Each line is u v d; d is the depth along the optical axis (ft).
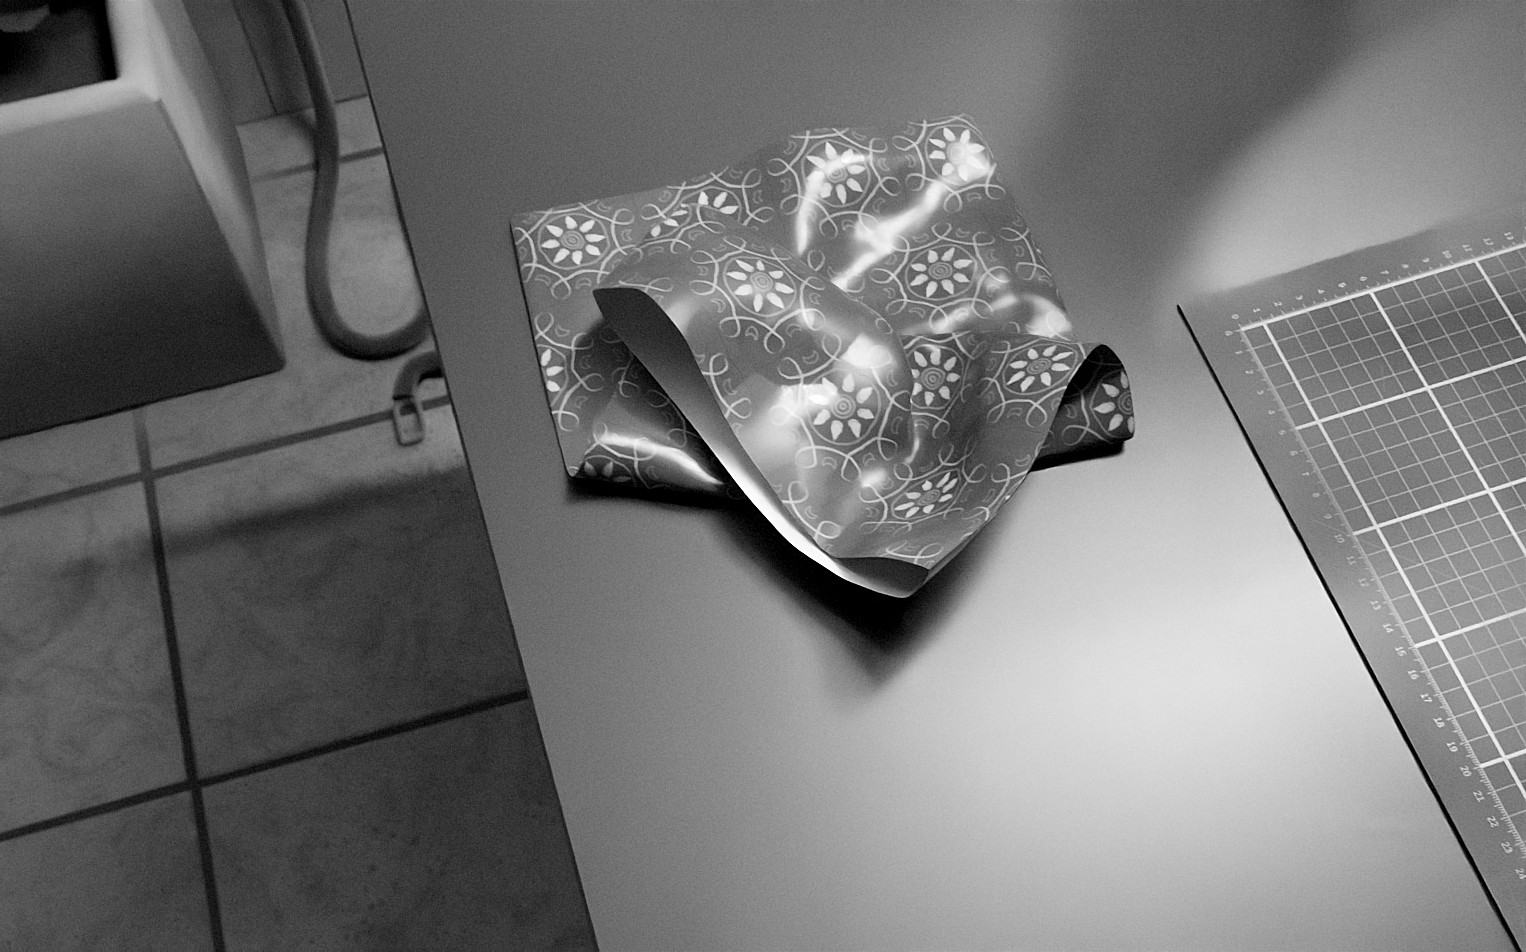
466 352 2.340
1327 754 2.078
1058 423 2.228
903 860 2.021
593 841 2.033
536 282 2.372
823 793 2.058
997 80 2.551
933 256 2.384
